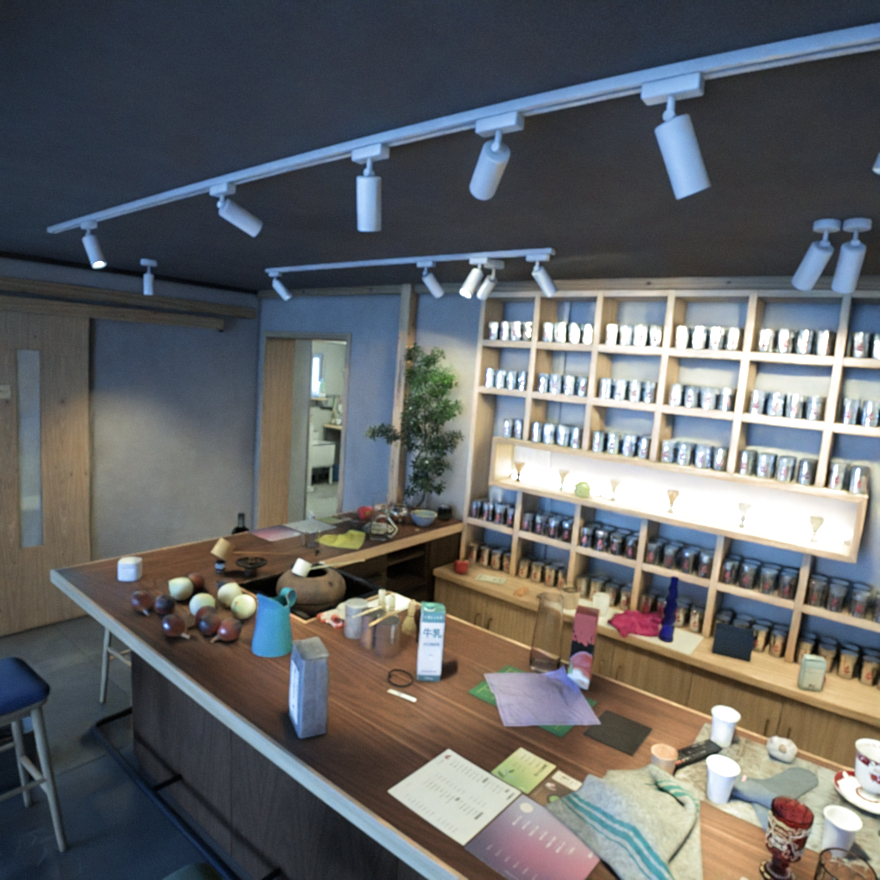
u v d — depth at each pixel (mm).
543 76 939
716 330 2582
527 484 3260
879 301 2272
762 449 2668
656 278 2715
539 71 924
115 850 2072
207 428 4493
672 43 806
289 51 913
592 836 1147
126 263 3520
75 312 3590
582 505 3047
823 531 2480
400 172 1493
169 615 1844
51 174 1672
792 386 2575
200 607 1932
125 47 918
